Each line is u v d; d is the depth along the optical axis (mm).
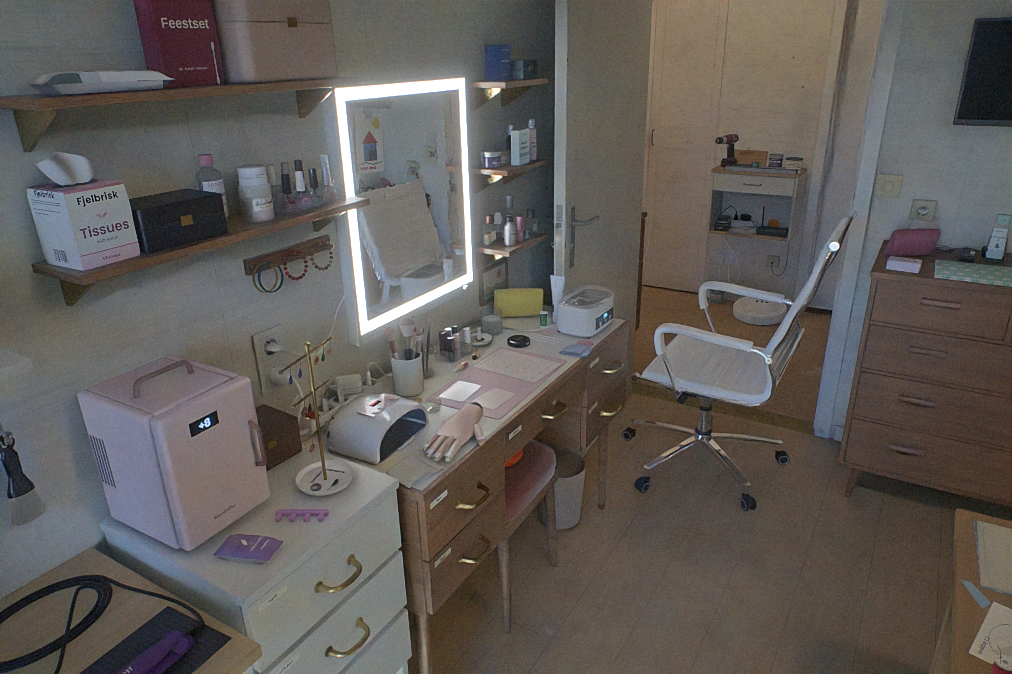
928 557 2347
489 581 2287
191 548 1215
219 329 1495
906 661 1958
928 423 2392
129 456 1201
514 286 2568
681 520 2558
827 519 2545
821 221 4335
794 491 2707
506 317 2389
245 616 1154
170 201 1225
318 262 1707
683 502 2658
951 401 2332
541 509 2524
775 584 2246
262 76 1306
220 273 1472
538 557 2390
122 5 1206
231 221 1410
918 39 2433
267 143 1516
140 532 1291
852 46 3945
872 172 2631
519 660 1990
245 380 1257
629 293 3180
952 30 2376
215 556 1224
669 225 4789
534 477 2038
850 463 2579
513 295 2333
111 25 1196
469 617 2145
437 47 1948
